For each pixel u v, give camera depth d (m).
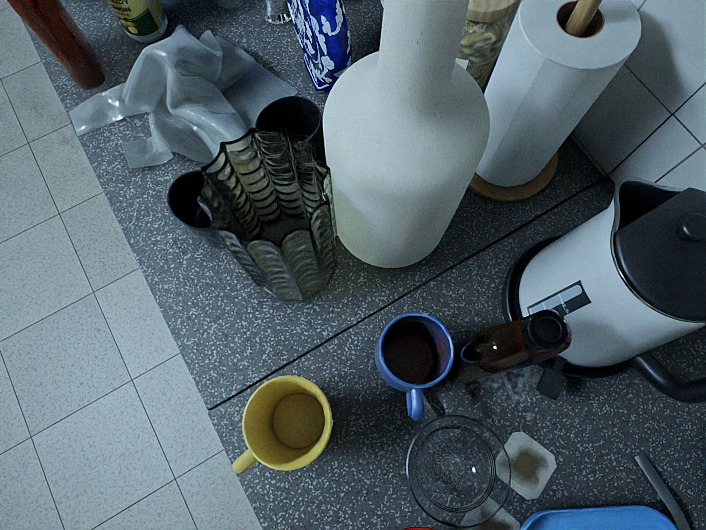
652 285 0.374
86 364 1.480
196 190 0.605
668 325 0.389
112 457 1.396
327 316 0.593
